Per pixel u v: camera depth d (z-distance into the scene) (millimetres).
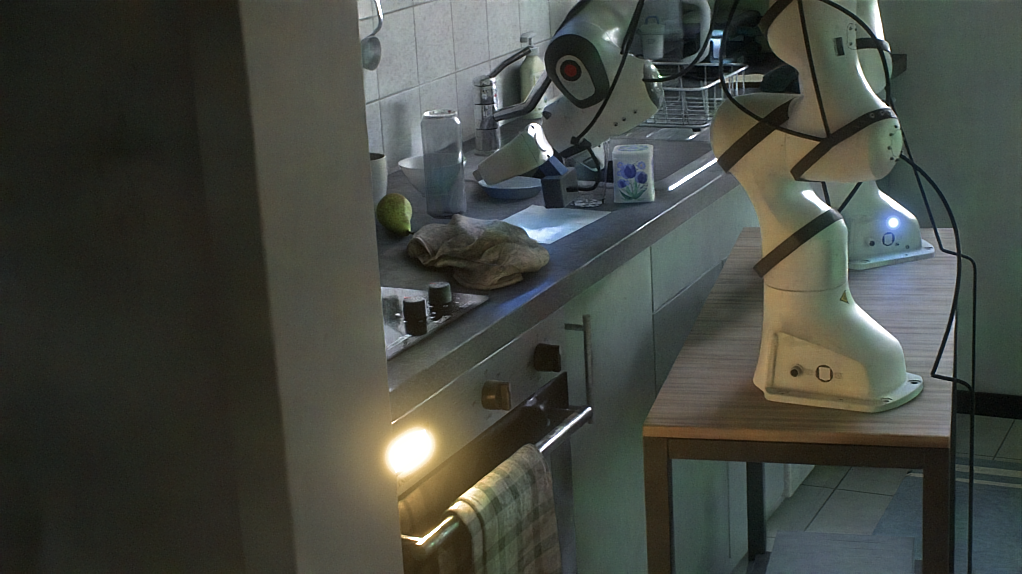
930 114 4188
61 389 1418
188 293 1331
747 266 2877
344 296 1368
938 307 2597
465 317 2274
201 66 1243
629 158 2824
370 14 3087
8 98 1358
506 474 2199
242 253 1272
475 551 2101
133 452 1402
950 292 2667
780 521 3782
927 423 2139
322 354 1344
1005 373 4282
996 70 4090
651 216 2748
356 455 1402
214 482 1372
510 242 2490
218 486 1371
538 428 2426
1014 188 4147
